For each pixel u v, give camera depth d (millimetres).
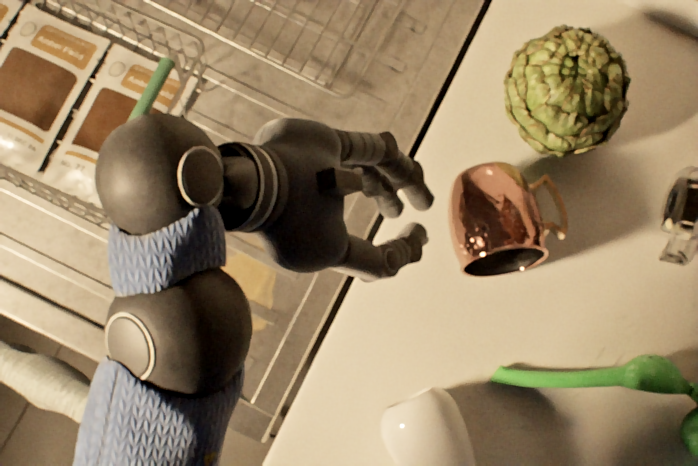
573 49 935
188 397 577
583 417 946
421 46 1061
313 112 1034
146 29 995
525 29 1043
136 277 551
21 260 975
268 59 1013
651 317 975
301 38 1054
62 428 1759
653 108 1030
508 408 943
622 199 1003
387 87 1046
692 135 1026
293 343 965
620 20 1053
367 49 1027
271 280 987
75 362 1789
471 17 1064
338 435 926
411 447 859
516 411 943
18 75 996
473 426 937
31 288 969
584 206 999
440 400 872
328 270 985
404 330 955
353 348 948
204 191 551
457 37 1057
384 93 1044
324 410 931
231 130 1020
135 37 1039
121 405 562
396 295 963
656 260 990
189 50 1042
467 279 972
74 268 977
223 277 580
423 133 1569
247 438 1776
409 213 985
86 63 1019
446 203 990
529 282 975
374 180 776
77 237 984
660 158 1017
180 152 542
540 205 996
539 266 980
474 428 937
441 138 1006
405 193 778
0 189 989
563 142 946
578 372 930
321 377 939
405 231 781
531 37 1041
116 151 544
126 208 544
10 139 985
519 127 976
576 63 940
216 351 557
